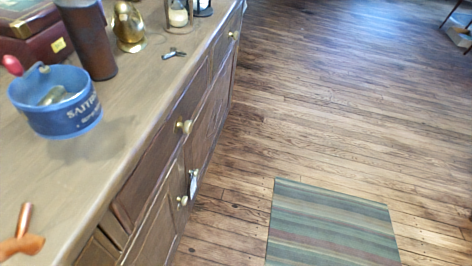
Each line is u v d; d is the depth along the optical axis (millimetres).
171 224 724
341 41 2557
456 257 1099
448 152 1576
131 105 375
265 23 2631
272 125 1543
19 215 236
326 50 2368
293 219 1121
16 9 357
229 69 1090
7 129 316
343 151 1465
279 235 1062
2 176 272
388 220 1179
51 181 275
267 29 2531
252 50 2182
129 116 358
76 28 333
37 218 246
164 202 593
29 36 349
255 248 1016
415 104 1913
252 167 1299
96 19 342
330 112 1708
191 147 707
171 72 447
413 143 1594
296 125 1571
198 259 961
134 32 447
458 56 2674
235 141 1411
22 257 222
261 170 1293
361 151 1484
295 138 1489
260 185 1229
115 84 404
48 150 301
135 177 379
